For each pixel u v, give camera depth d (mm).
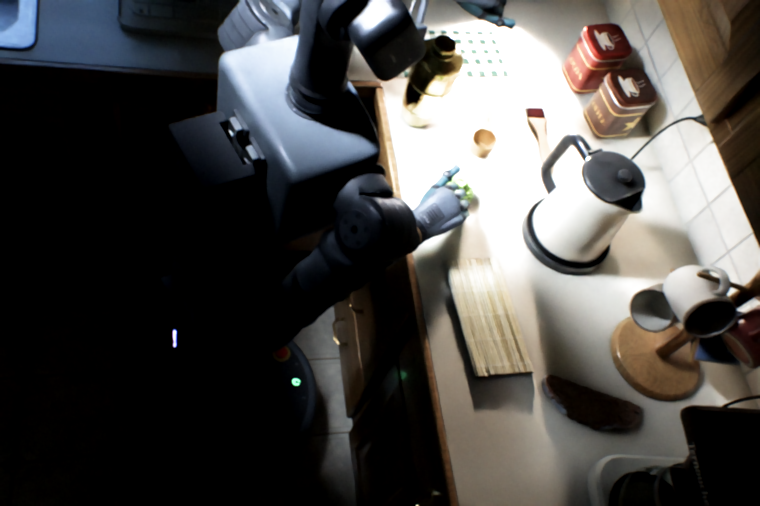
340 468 2196
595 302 1545
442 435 1340
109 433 2116
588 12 1970
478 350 1426
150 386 1977
